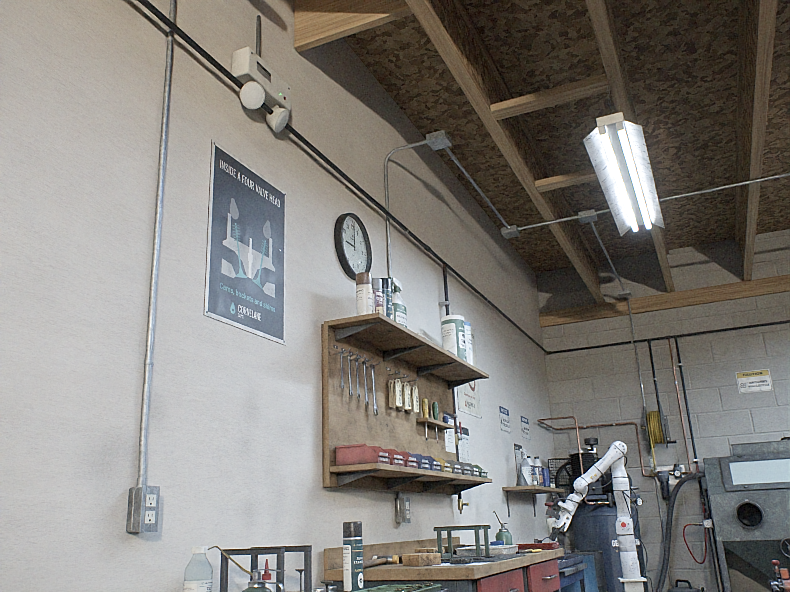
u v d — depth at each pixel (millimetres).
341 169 3206
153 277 1942
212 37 2425
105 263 1809
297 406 2537
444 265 4189
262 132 2625
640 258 6514
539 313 6729
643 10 3366
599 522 5447
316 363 2712
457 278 4547
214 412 2108
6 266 1544
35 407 1553
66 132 1762
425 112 4124
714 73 3872
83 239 1755
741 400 5860
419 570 2340
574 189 5168
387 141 3798
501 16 3366
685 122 4345
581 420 6345
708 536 5695
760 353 5895
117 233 1865
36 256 1620
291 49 2949
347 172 3260
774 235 6095
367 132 3561
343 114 3326
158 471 1860
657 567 5785
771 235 6105
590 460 5729
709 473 5353
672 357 6121
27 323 1569
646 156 3213
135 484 1780
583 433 6307
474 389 4481
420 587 2162
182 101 2213
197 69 2314
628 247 6328
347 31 2872
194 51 2315
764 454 5325
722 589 5152
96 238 1795
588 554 4660
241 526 2137
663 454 5993
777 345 5859
